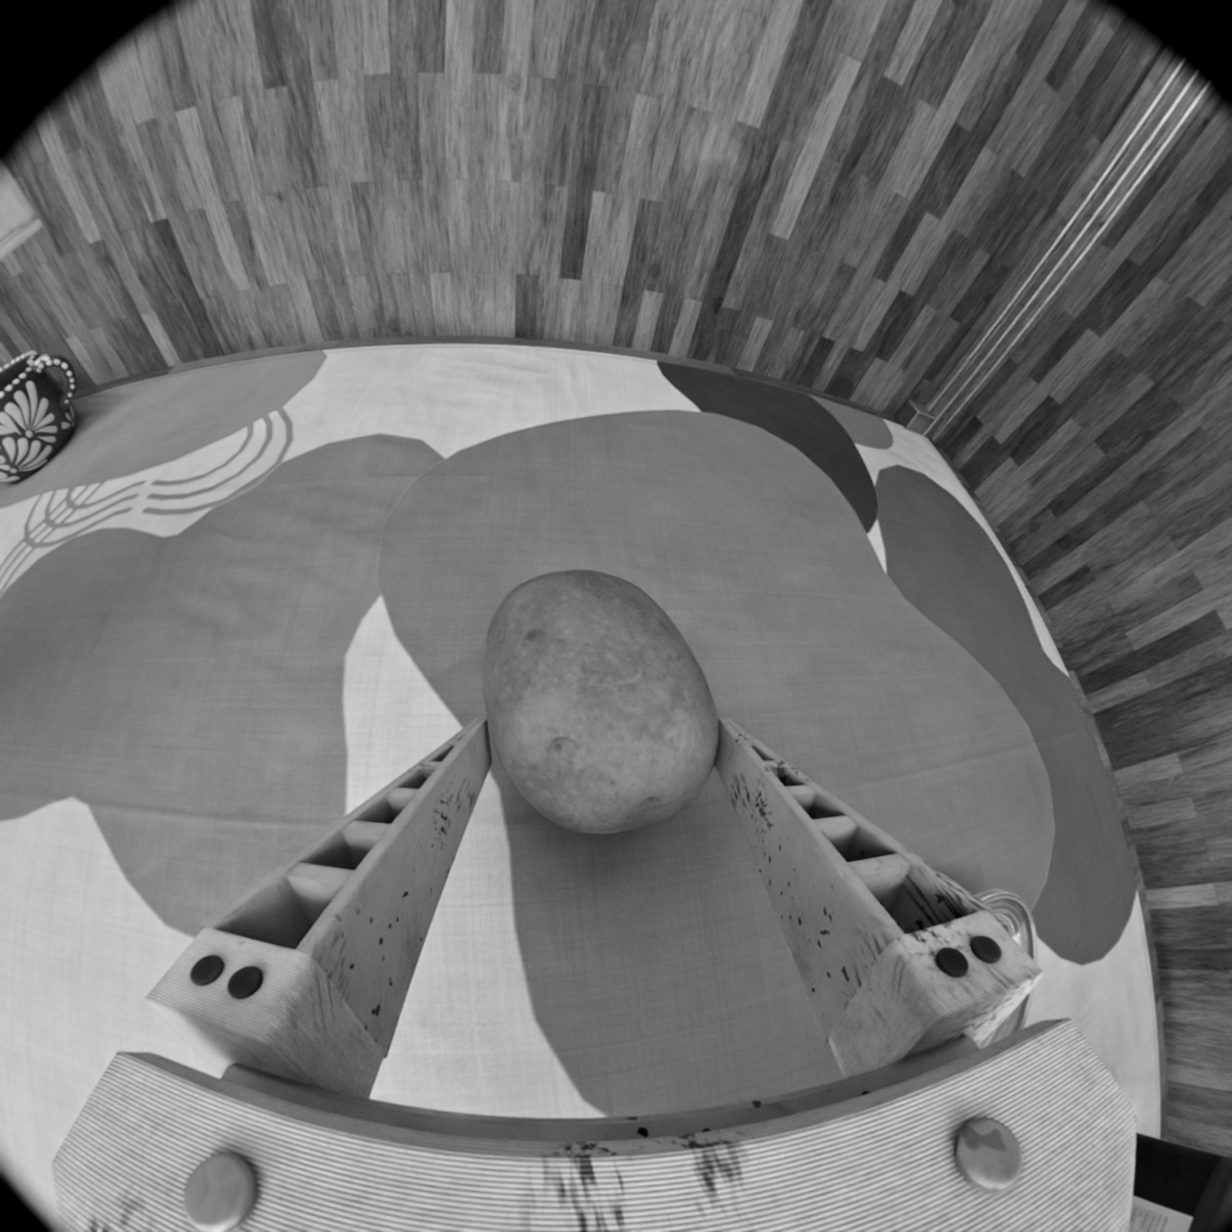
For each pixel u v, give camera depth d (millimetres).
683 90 134
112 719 109
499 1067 100
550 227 214
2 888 61
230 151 101
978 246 208
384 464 198
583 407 255
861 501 277
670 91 134
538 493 209
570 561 193
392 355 251
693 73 124
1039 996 138
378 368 240
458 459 210
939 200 182
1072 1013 135
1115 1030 131
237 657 137
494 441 222
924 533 282
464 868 127
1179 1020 126
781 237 228
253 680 135
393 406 222
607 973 121
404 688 150
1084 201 139
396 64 94
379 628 158
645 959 126
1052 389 248
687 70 122
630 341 310
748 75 123
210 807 110
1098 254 162
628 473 231
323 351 243
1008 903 160
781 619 205
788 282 262
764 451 275
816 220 213
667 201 204
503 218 202
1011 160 137
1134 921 169
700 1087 107
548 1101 97
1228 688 144
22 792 80
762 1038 119
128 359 186
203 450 178
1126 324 166
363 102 109
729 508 235
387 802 74
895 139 148
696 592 201
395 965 54
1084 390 220
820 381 354
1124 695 222
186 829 104
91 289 122
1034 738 215
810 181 186
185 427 183
